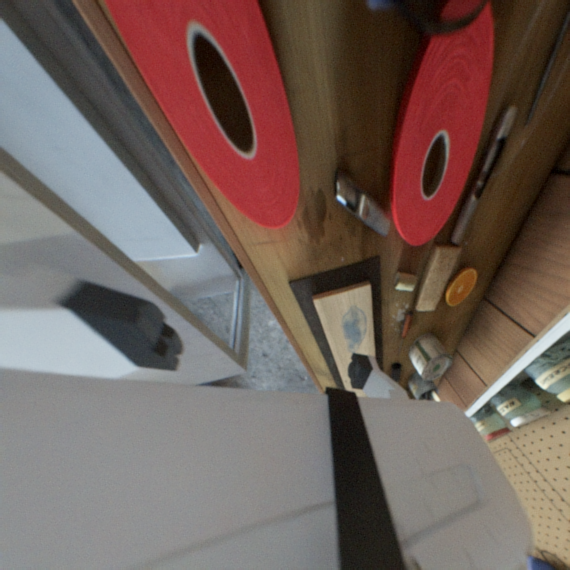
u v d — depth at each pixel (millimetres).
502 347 474
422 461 58
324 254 316
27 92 503
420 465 56
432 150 272
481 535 51
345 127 240
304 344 450
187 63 194
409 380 724
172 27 187
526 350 398
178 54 192
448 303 441
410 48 226
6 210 308
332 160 251
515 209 358
